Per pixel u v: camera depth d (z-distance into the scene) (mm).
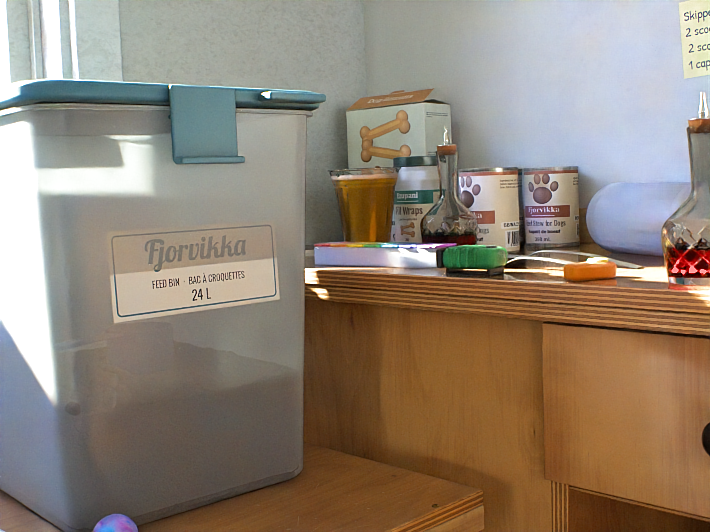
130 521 683
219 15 1327
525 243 1291
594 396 779
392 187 1135
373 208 1121
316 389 1077
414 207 1186
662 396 731
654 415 738
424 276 890
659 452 738
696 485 716
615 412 765
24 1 1184
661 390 732
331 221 1506
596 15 1222
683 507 726
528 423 855
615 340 759
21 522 770
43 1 1175
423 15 1446
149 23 1243
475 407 900
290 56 1429
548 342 808
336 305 1037
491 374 882
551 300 783
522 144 1331
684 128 1146
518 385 859
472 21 1376
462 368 908
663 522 977
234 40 1349
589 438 786
